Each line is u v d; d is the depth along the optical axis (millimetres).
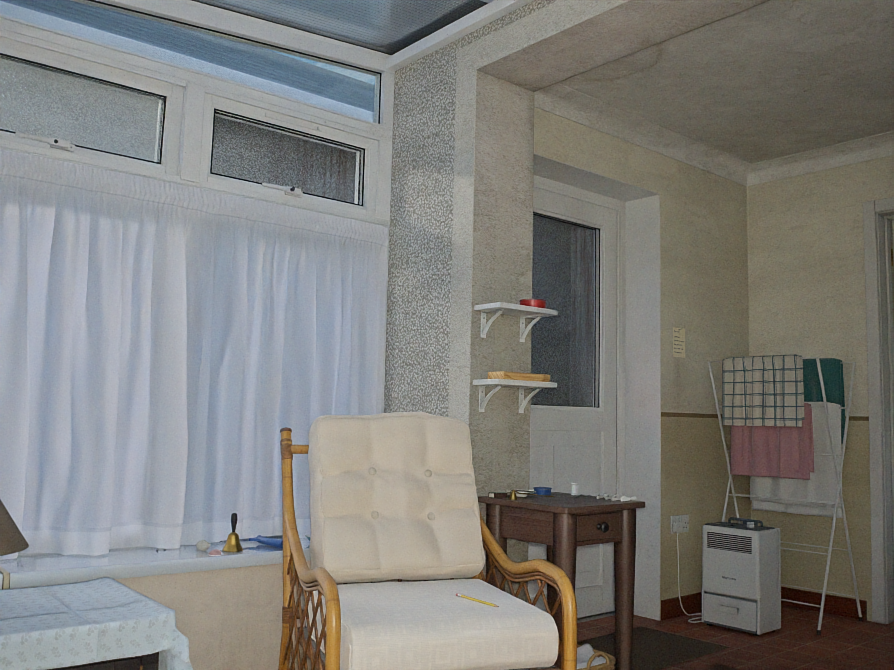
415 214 3202
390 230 3322
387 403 3239
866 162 4206
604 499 2834
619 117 3921
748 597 3714
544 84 3107
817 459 4131
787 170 4526
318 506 2426
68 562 2296
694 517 4194
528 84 3111
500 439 2950
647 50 3240
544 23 2734
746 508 4514
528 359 3067
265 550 2614
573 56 2859
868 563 4032
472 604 2154
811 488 4135
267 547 2675
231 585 2539
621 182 3985
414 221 3203
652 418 4094
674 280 4208
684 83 3545
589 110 3809
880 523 3990
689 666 3206
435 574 2455
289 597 2401
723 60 3307
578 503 2675
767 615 3713
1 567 2162
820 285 4343
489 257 2972
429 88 3201
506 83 3084
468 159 2977
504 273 3014
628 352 4241
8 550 1741
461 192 2991
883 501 3996
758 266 4629
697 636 3669
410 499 2507
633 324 4232
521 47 2810
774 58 3272
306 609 2167
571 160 3753
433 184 3131
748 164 4598
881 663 3267
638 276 4233
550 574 2161
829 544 3837
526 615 2066
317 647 2006
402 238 3254
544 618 2067
